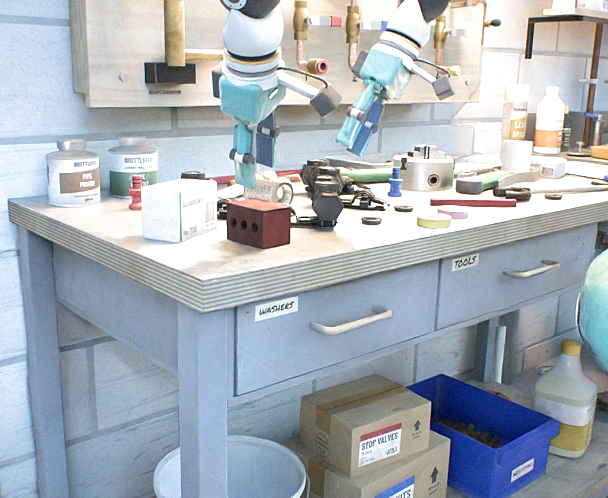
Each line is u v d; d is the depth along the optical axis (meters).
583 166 1.847
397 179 1.336
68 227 1.050
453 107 1.983
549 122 2.148
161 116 1.404
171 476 1.316
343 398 1.491
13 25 1.190
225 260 0.867
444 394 1.953
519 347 2.481
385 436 1.423
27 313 1.269
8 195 1.242
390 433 1.429
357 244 0.963
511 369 2.381
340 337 0.986
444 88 0.996
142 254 0.887
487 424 1.854
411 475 1.475
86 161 1.172
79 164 1.165
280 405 1.779
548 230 1.240
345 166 1.613
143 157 1.253
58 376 1.303
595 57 2.318
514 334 2.347
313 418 1.471
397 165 1.442
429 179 1.411
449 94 1.006
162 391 1.537
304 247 0.940
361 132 1.075
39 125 1.252
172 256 0.880
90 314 1.165
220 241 0.963
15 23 1.193
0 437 1.321
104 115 1.326
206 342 0.839
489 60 2.047
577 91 2.392
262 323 0.887
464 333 2.243
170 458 1.321
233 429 1.694
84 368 1.405
